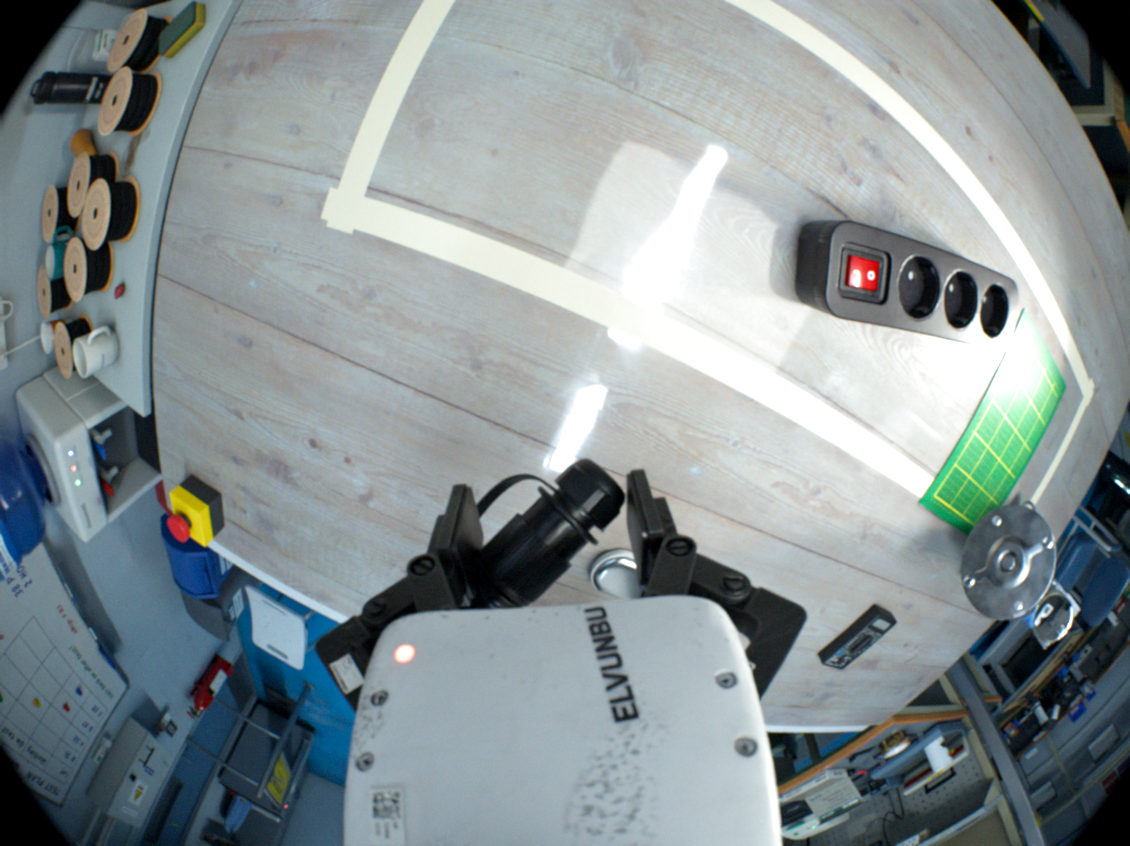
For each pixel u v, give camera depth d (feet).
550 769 0.217
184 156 0.901
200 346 1.229
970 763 2.412
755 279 1.096
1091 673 3.663
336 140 0.948
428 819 0.182
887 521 1.431
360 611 1.755
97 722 2.031
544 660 0.302
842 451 1.307
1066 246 0.826
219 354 1.243
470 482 1.411
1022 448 1.247
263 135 0.914
